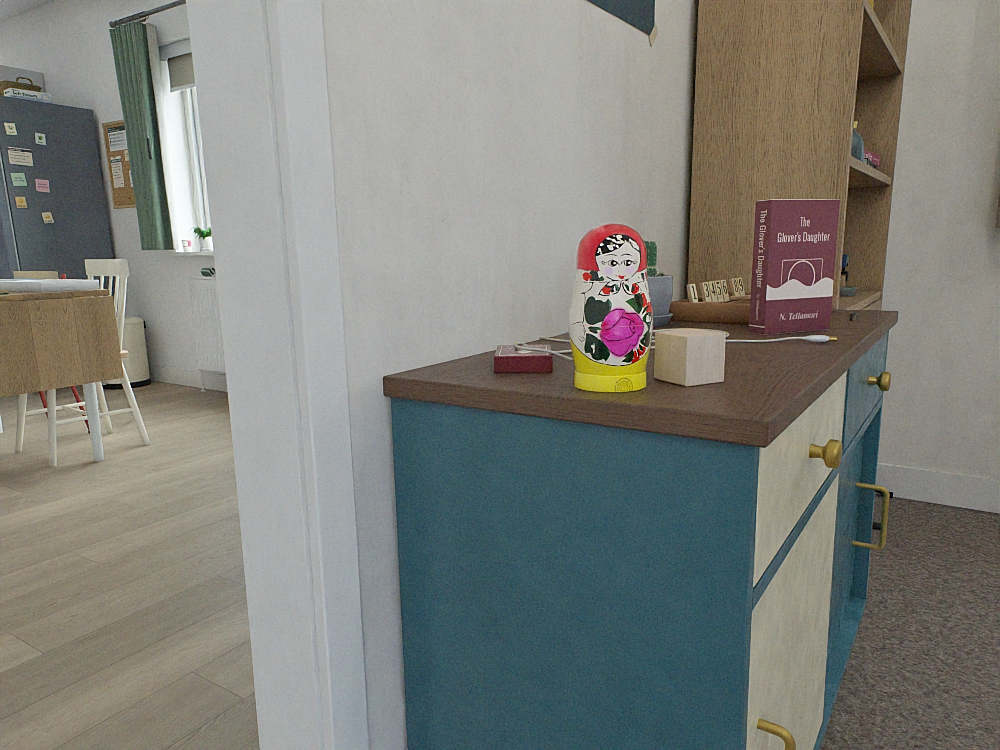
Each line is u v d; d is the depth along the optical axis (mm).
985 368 2309
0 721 1417
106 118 4848
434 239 882
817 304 1090
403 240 835
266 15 656
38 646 1677
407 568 836
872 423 1398
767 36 1429
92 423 3095
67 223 4786
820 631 1003
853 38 1349
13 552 2205
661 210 1489
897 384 2454
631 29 1288
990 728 1337
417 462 798
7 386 2693
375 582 849
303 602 769
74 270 4846
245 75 676
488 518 754
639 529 654
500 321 1022
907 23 1925
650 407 617
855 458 1328
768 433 566
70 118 4749
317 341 716
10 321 2682
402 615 855
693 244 1581
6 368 2685
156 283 4869
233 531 2317
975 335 2308
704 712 650
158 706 1442
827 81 1384
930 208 2317
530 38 1019
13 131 4488
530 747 776
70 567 2088
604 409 642
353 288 775
